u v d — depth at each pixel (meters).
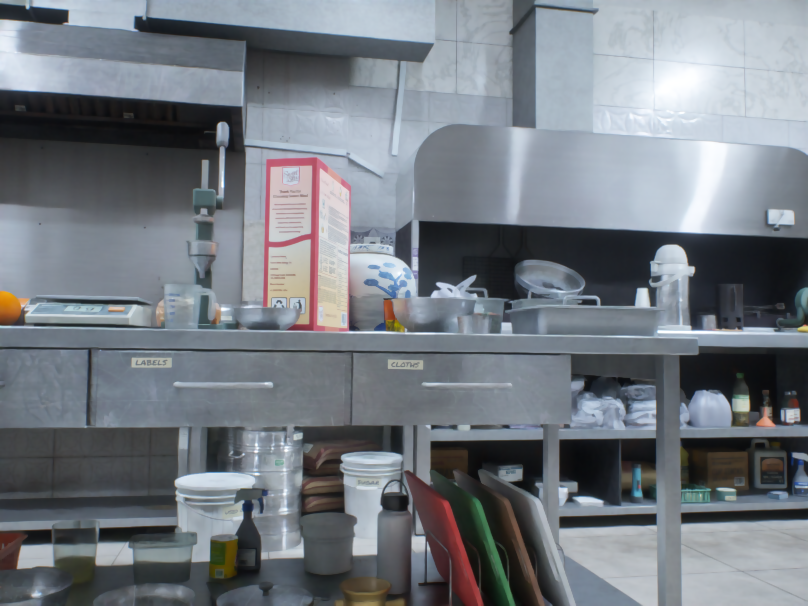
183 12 3.500
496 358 1.636
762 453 4.199
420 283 4.110
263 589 1.667
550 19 3.932
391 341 1.591
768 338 3.814
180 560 2.781
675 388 1.744
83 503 3.554
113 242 3.827
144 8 3.445
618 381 4.283
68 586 1.613
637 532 3.574
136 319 1.603
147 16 3.453
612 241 4.343
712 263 4.460
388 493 2.002
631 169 3.910
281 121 3.991
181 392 1.505
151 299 3.847
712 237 4.469
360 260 2.102
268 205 1.791
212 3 3.528
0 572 1.712
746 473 4.161
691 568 2.986
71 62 3.095
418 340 1.603
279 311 1.607
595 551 3.224
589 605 1.875
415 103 4.181
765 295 4.516
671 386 1.743
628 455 4.270
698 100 4.520
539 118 3.888
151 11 3.472
